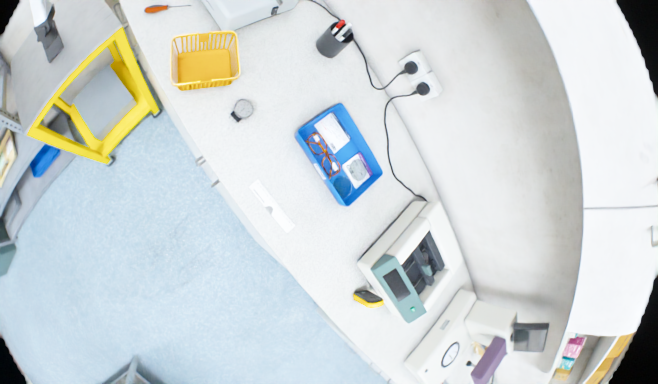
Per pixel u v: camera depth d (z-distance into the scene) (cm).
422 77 64.4
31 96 31.1
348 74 76.6
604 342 23.3
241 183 61.8
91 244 105.7
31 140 54.8
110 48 82.5
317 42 70.8
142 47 49.6
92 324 98.3
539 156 50.3
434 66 62.7
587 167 18.9
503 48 42.8
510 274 81.8
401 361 84.7
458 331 86.5
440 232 73.7
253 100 63.4
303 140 64.4
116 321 107.8
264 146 64.5
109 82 88.4
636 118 7.5
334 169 71.9
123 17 73.9
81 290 98.3
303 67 69.9
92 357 92.0
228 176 60.4
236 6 51.9
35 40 26.8
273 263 156.2
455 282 98.9
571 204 46.0
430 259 77.7
